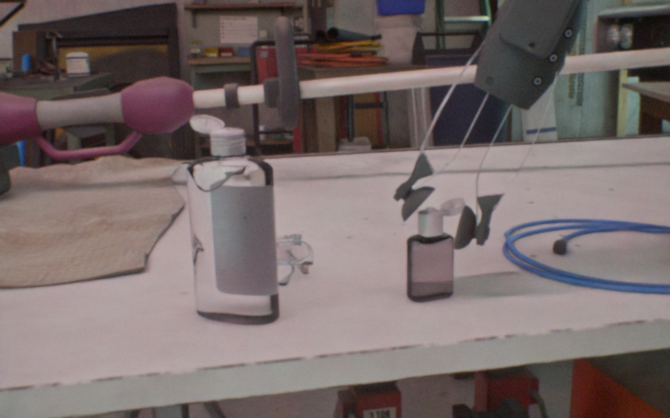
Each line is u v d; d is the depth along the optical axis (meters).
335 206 1.040
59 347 0.574
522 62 0.567
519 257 0.770
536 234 0.864
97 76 3.142
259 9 5.930
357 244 0.843
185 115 1.109
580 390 1.202
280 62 1.014
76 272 0.758
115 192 1.172
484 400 1.153
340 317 0.621
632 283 0.671
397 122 6.415
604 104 6.762
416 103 6.172
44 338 0.593
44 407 0.514
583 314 0.613
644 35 4.821
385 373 0.560
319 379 0.551
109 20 5.748
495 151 1.499
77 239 0.873
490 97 2.119
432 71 1.127
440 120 2.182
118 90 5.484
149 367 0.534
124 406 0.526
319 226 0.930
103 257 0.807
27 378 0.521
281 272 0.748
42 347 0.575
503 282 0.698
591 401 1.172
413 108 6.139
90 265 0.781
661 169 1.254
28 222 0.964
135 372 0.527
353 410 1.105
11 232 0.866
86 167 1.364
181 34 5.906
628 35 4.843
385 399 1.104
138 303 0.669
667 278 0.696
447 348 0.566
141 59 5.606
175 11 5.816
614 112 6.801
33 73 5.567
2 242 0.845
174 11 5.826
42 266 0.771
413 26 3.527
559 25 0.527
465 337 0.573
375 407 1.103
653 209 0.971
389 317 0.618
